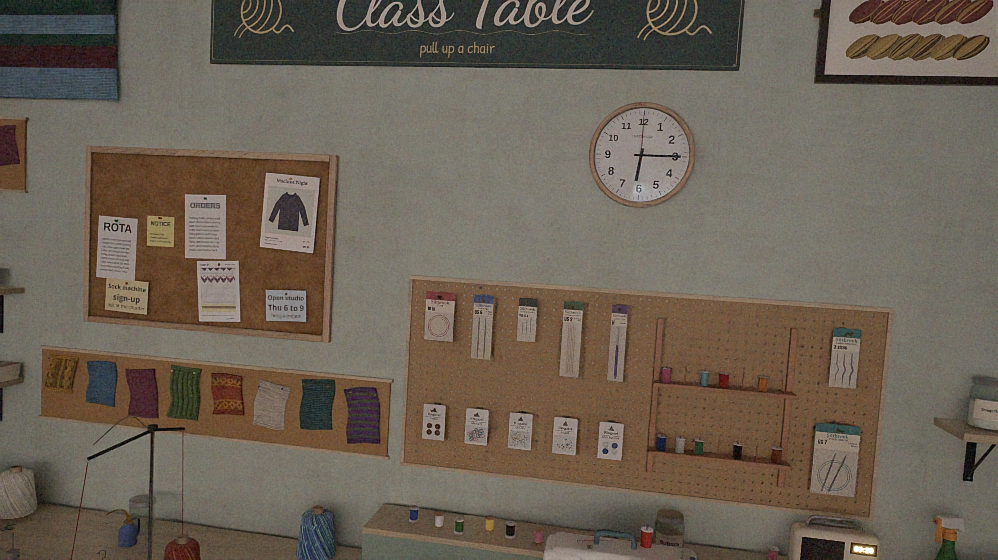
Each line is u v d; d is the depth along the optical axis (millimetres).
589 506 2105
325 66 2177
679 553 1659
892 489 1946
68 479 2435
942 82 1847
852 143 1914
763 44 1941
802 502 1977
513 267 2105
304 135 2203
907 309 1913
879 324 1913
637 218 2030
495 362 2116
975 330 1885
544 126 2064
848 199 1924
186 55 2261
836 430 1947
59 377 2398
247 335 2254
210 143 2263
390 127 2150
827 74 1899
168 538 2217
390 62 2125
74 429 2419
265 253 2234
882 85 1892
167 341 2333
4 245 2427
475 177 2111
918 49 1863
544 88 2058
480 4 2065
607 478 2074
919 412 1922
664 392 2029
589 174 2048
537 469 2111
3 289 2335
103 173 2324
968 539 1918
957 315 1891
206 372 2300
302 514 2111
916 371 1918
